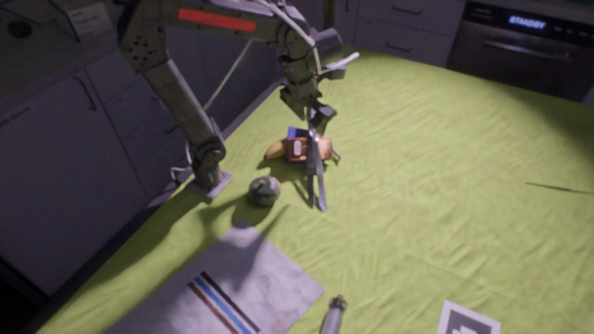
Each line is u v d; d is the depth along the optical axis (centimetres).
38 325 63.8
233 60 201.3
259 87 236.5
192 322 63.6
